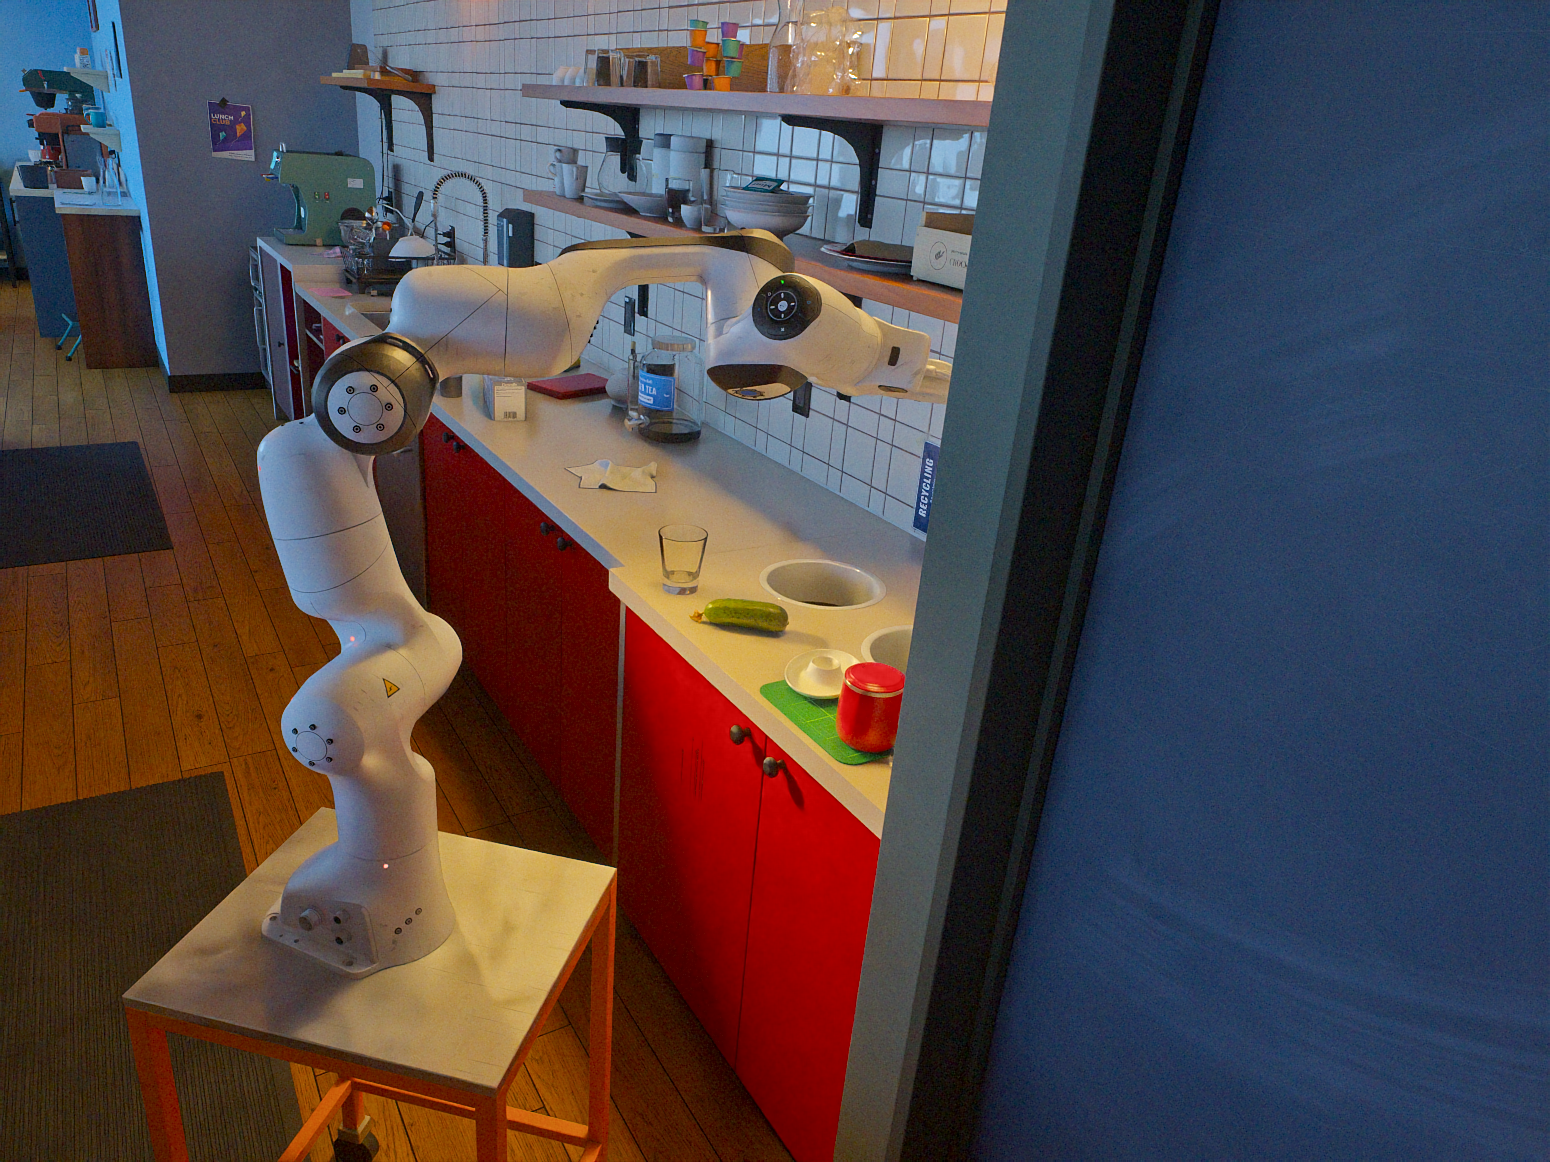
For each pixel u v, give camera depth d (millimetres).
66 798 2580
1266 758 718
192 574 3809
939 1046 986
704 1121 1895
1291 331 661
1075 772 869
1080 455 779
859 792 1366
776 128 2509
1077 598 822
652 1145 1842
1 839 2420
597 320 1111
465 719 3067
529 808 2701
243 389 6162
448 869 1408
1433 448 600
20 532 4013
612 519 2213
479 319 1035
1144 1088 854
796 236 2451
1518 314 555
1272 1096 752
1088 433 775
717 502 2371
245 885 1347
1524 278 550
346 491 1065
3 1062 1878
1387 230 604
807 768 1467
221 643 3359
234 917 1293
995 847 912
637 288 3252
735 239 1131
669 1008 2131
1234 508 712
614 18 3131
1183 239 716
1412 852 642
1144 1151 864
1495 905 606
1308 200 640
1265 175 661
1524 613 572
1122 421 772
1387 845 655
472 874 1403
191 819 2539
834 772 1410
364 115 5817
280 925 1275
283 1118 1823
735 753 1697
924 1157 1050
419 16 4712
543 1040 2030
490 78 4070
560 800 2744
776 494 2459
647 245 1115
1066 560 817
